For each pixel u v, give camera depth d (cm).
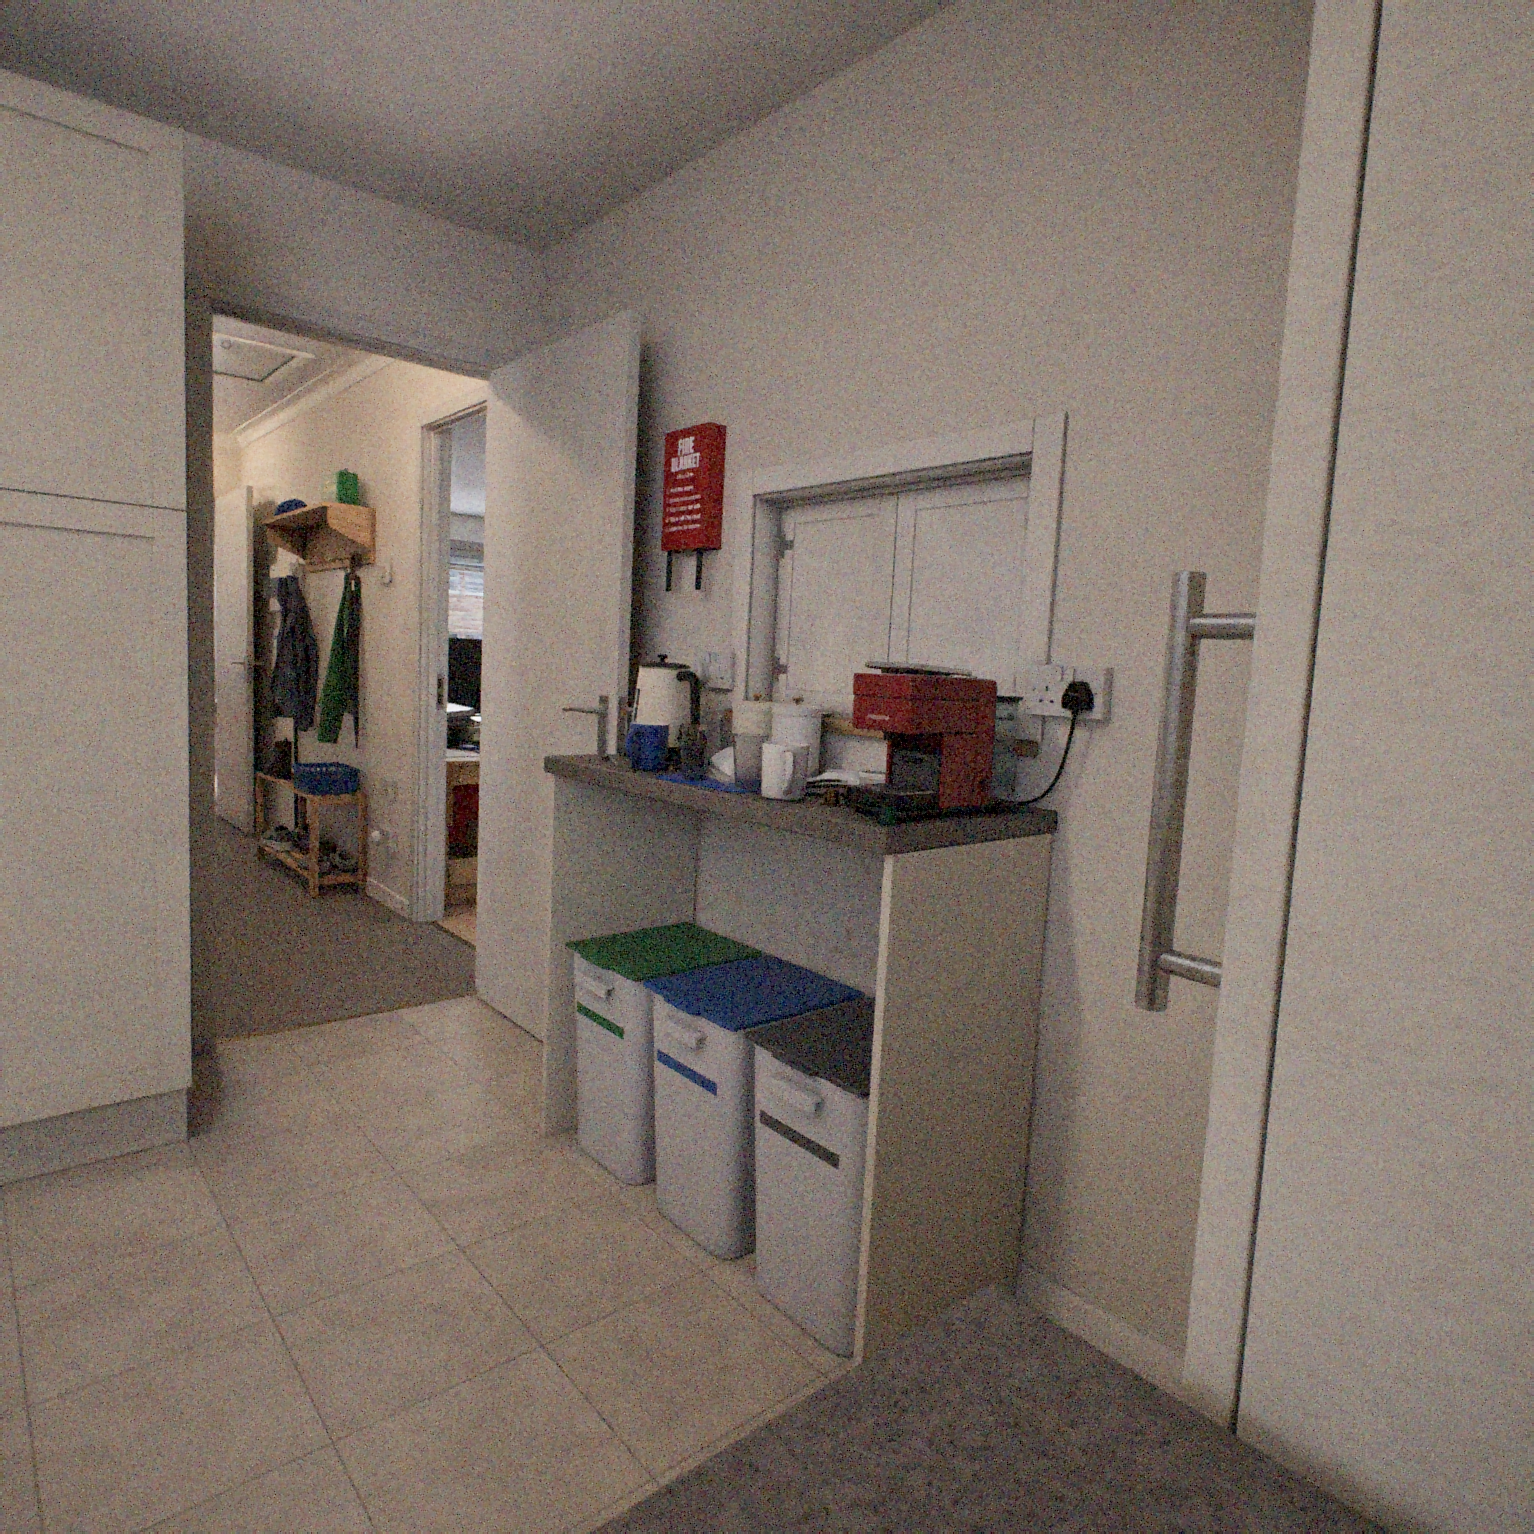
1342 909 29.7
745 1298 174.7
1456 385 27.1
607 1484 134.1
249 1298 168.3
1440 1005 27.8
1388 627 28.6
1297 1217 30.9
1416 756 28.1
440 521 390.7
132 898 203.3
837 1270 159.2
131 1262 176.4
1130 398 158.0
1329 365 29.7
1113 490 160.7
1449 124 27.1
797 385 218.4
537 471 276.9
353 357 425.3
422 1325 163.7
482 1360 156.3
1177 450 152.3
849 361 205.9
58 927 195.5
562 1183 209.7
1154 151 153.8
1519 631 26.2
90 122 184.9
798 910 222.6
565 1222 195.3
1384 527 28.6
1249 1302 32.8
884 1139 148.0
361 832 440.8
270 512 560.6
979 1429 29.9
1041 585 170.0
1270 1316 31.6
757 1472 27.9
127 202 190.5
